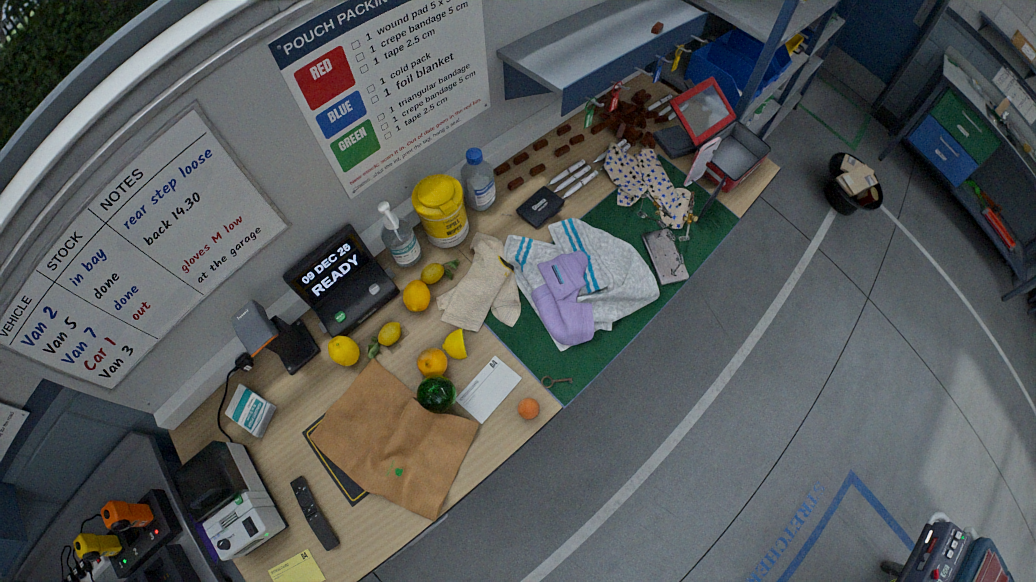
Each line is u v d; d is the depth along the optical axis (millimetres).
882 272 1875
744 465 1501
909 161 2287
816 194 2109
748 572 1296
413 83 729
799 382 1640
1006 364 1541
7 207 286
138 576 554
